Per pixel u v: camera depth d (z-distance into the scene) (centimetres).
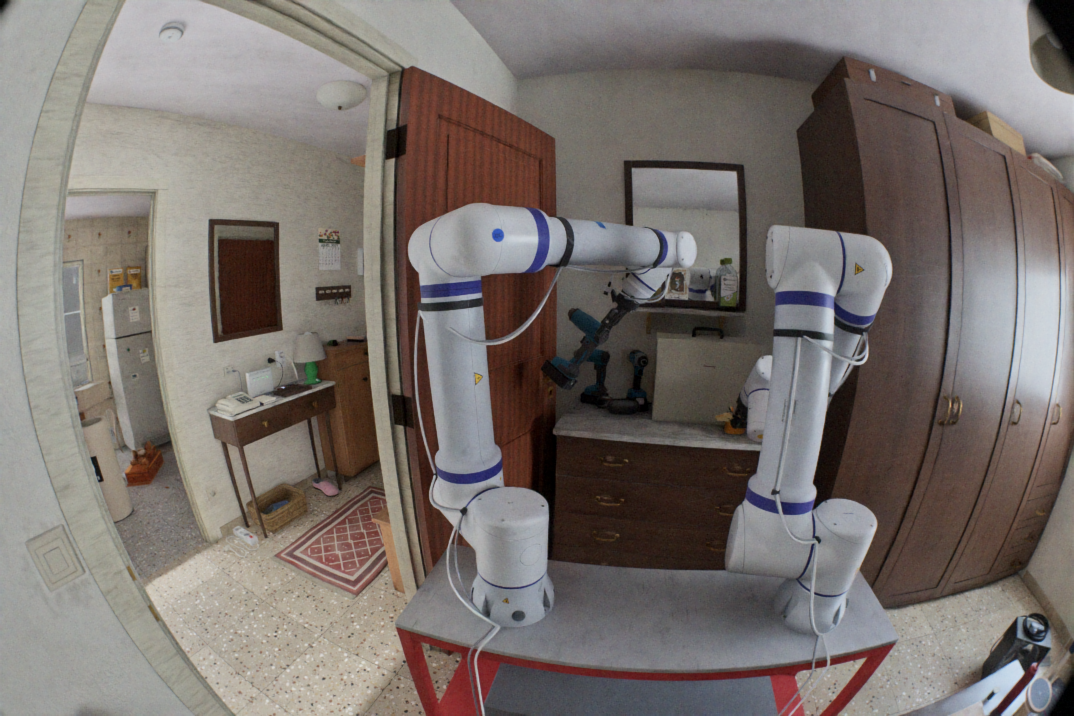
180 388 160.6
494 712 85.3
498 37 127.1
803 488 62.5
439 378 81.1
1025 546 60.7
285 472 236.9
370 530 211.1
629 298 115.2
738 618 70.1
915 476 93.7
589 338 129.8
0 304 15.0
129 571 32.7
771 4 76.4
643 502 145.4
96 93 67.5
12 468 16.6
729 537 77.3
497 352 133.6
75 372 275.5
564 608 81.1
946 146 64.1
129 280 264.6
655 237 87.6
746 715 69.6
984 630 54.9
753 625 66.8
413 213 95.0
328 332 274.2
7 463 15.8
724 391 144.2
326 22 56.9
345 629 134.8
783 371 65.2
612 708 82.7
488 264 65.1
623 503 148.2
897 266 86.0
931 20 35.6
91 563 26.0
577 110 163.3
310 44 63.6
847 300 61.8
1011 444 69.6
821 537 60.0
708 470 134.6
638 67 147.2
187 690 34.3
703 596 79.7
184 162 140.1
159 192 129.9
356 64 78.4
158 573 133.7
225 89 122.5
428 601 82.7
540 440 166.2
